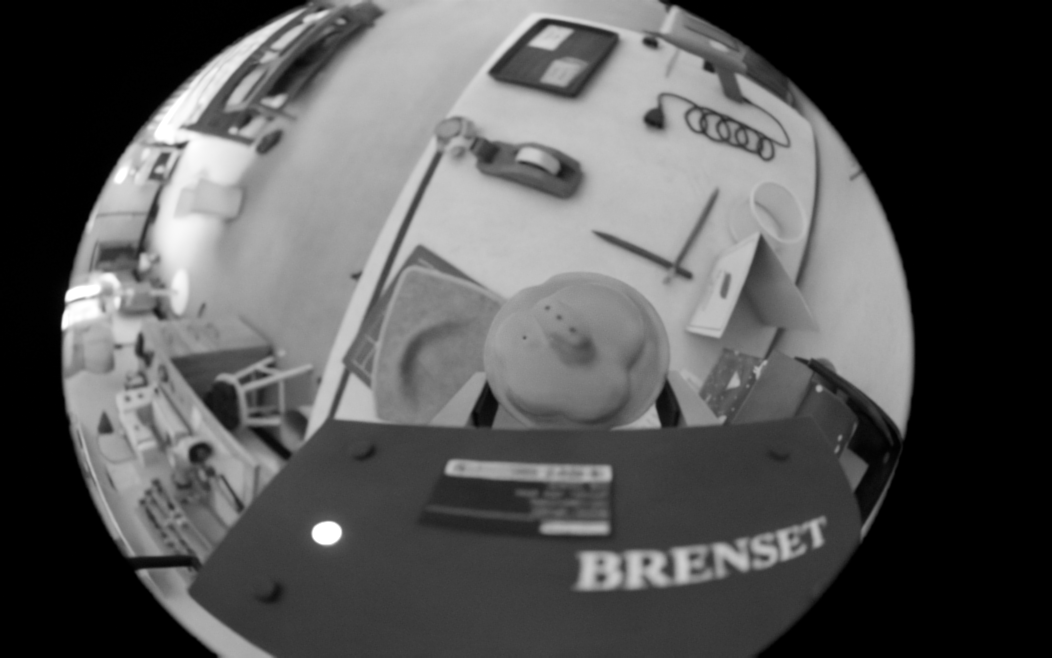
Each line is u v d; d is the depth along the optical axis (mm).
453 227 501
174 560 62
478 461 79
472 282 499
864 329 190
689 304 419
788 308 283
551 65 412
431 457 82
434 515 65
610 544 53
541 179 403
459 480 74
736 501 55
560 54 404
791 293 258
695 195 395
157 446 904
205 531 1048
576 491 67
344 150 1567
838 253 267
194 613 565
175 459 831
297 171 1676
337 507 68
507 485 71
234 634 623
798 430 67
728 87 304
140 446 823
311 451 87
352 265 1608
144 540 702
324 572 51
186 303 2146
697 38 364
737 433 73
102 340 1086
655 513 58
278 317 1796
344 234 1606
